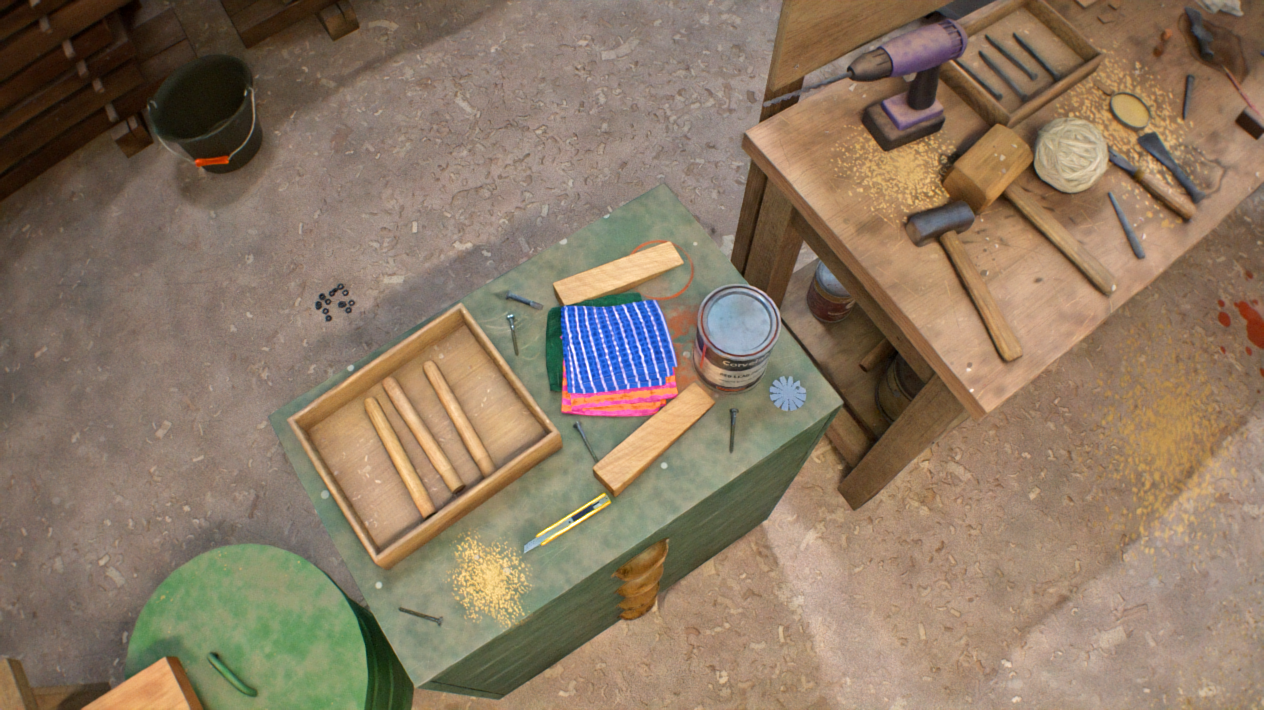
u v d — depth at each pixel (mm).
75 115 2232
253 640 1391
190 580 1444
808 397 1257
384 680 1589
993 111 1398
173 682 1213
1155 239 1346
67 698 1354
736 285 1179
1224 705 1845
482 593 1148
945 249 1309
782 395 1256
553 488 1204
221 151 2299
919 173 1384
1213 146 1429
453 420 1213
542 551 1171
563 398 1239
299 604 1427
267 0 2454
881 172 1384
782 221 1562
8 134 2147
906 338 1425
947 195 1368
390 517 1178
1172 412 2139
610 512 1192
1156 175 1397
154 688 1209
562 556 1169
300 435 1168
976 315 1287
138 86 2334
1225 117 1459
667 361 1239
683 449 1227
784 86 1407
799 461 1483
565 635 1540
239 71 2292
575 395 1224
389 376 1240
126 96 2321
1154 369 2187
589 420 1242
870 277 1318
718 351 1142
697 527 1394
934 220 1299
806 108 1432
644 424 1217
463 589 1150
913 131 1373
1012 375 1250
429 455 1193
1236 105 1473
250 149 2389
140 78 2290
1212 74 1501
